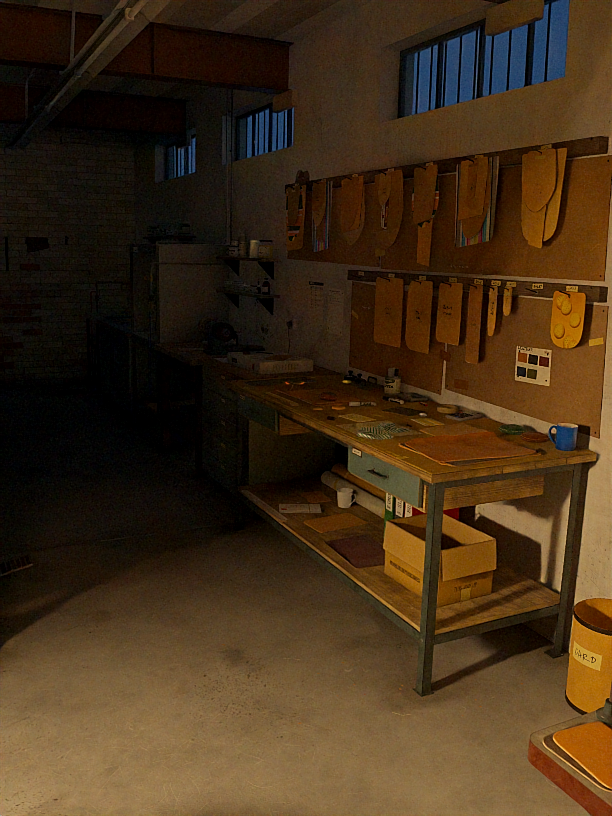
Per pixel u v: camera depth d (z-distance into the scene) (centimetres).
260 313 583.7
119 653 306.0
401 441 301.9
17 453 599.9
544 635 326.9
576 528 306.3
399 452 285.0
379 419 341.2
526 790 230.3
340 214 460.8
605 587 294.3
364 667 300.4
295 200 500.1
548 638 324.7
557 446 293.7
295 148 510.6
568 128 294.6
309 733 257.5
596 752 130.4
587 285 289.1
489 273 342.6
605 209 280.8
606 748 131.5
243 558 405.7
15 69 587.1
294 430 386.8
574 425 294.7
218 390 491.8
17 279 861.9
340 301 469.0
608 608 283.0
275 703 274.6
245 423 453.0
